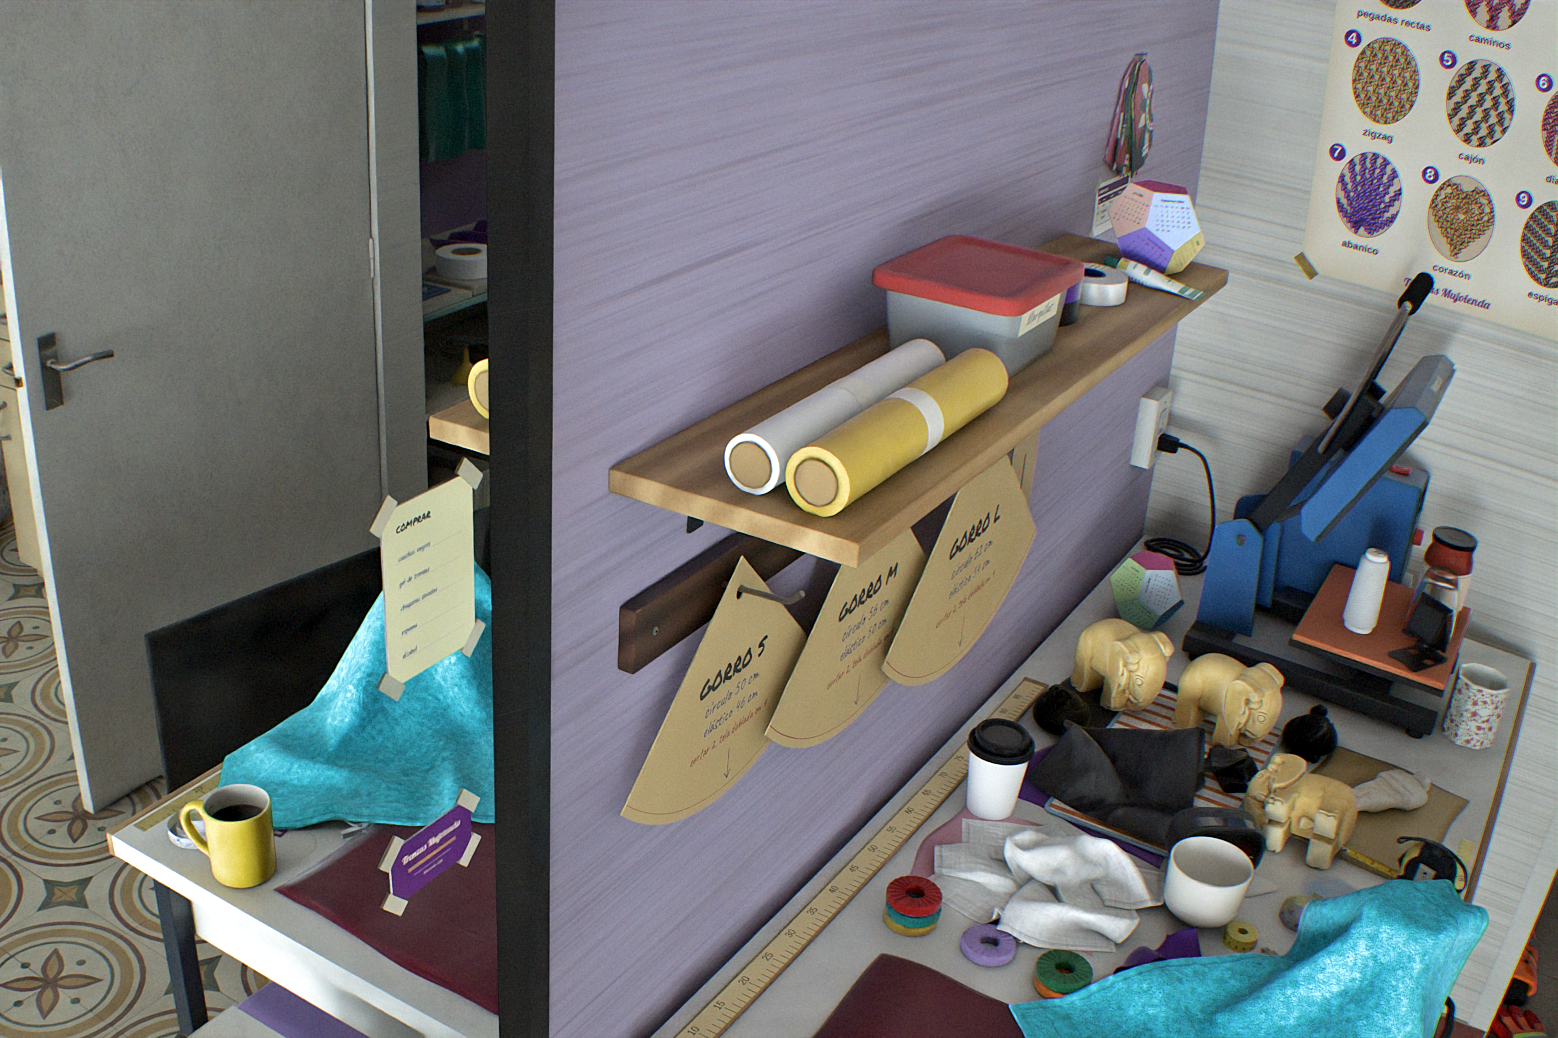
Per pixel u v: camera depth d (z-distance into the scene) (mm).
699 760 1456
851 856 1873
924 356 1355
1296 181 2287
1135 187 1755
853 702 1672
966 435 1310
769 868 1774
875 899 1802
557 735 1308
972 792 1933
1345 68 2155
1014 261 1474
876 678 1705
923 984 1657
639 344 1220
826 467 1142
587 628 1292
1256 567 2208
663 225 1193
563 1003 1473
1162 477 2653
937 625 1758
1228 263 2418
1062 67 1762
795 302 1402
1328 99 2194
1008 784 1901
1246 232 2376
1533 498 2241
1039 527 2200
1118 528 2571
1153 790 1945
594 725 1352
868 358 1474
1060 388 1419
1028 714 2148
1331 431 2038
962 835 1903
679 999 1690
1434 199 2154
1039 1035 1591
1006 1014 1628
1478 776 2005
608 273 1155
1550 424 2176
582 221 1109
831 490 1147
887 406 1216
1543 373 2152
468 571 1103
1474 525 2324
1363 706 2123
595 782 1385
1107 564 2580
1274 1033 1528
